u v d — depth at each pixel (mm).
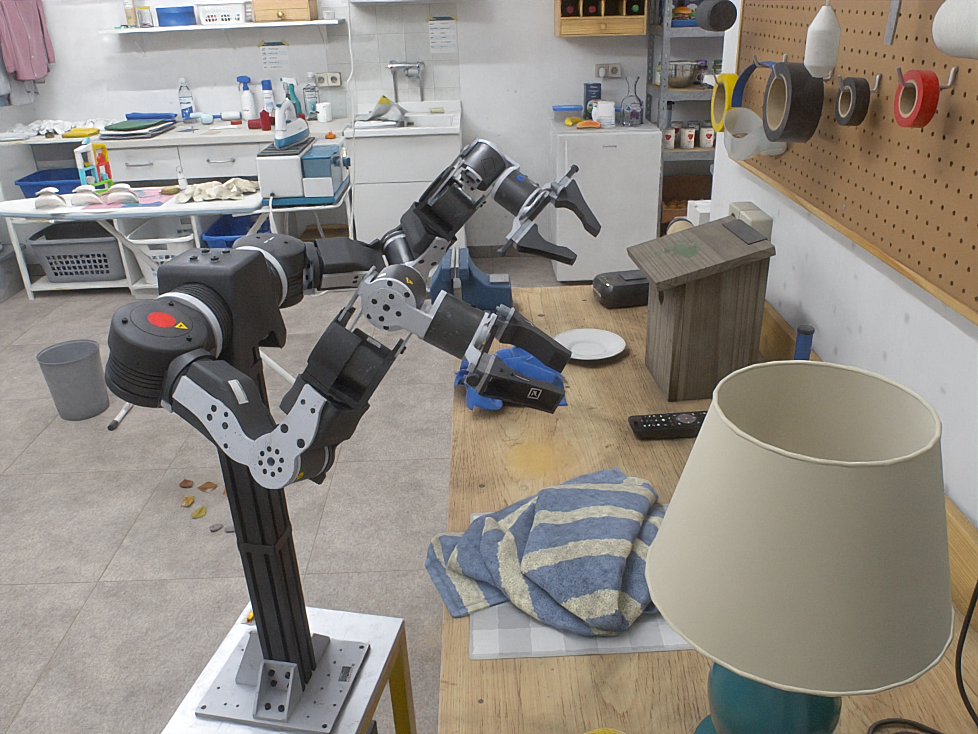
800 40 1296
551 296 1836
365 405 888
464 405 1371
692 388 1356
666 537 612
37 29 4219
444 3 4395
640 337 1613
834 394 636
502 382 793
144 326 892
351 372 825
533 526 979
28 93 4244
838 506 500
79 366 3153
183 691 1962
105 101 4548
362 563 2394
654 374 1435
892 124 1014
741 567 536
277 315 1122
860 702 785
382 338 3929
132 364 885
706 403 1355
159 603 2252
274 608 1265
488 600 927
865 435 641
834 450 670
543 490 1028
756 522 525
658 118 4335
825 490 500
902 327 1057
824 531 505
